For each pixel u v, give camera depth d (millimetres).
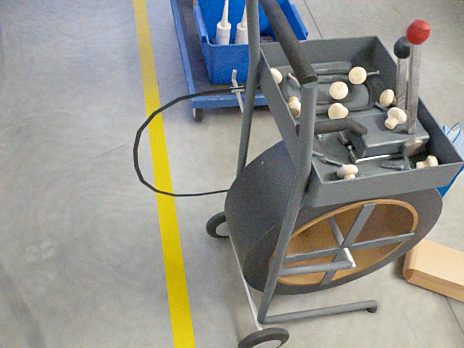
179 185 1763
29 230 1584
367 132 919
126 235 1613
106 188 1719
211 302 1504
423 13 2665
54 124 1873
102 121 1911
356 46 1101
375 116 949
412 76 795
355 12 2593
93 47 2175
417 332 1521
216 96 1828
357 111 1029
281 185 1100
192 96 1140
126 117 1938
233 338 1443
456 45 2513
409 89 828
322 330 1490
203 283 1540
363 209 1099
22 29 2195
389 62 1057
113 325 1426
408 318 1547
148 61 2159
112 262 1548
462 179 1941
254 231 1129
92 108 1947
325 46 1076
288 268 1147
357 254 1424
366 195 879
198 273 1559
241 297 1525
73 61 2104
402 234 1319
